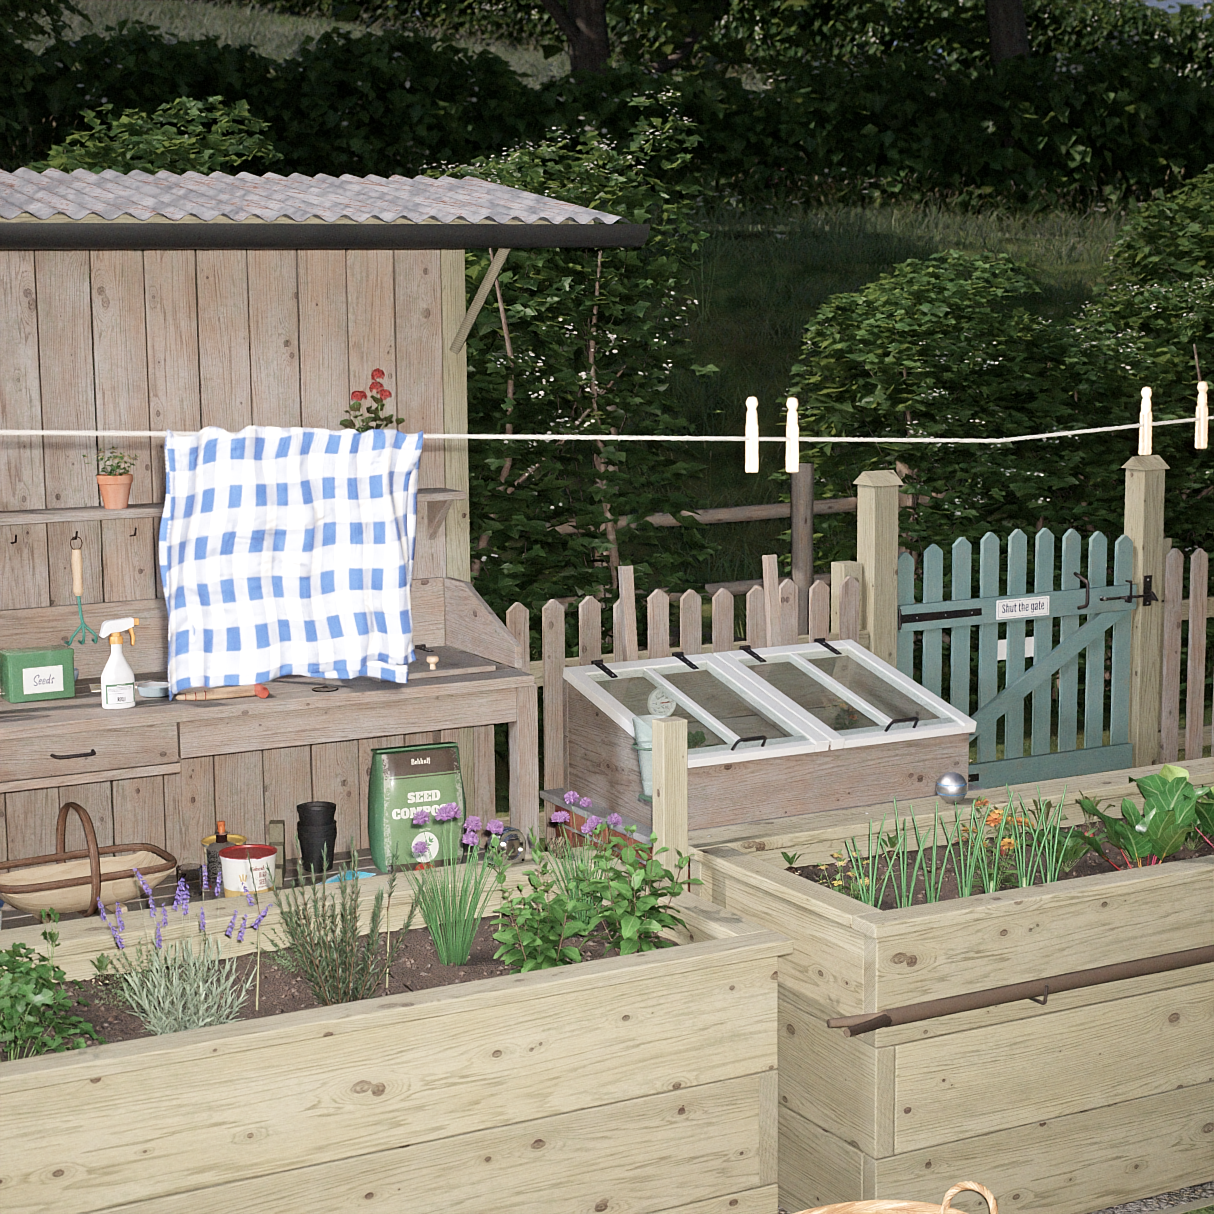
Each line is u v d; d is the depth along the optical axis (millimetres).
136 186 5639
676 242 8519
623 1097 3932
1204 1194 4610
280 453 2851
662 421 8564
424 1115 3744
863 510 7315
